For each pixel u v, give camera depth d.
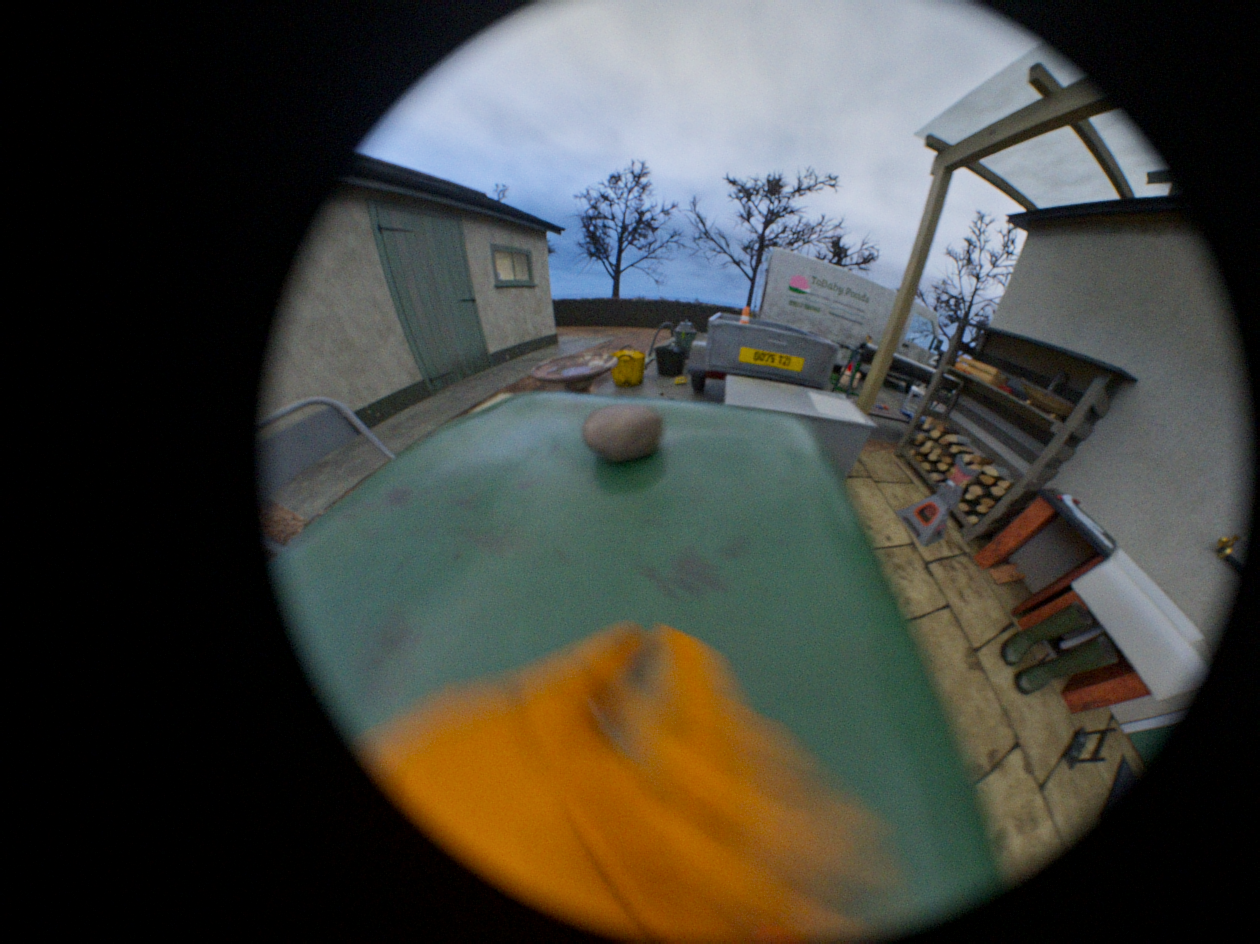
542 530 0.177
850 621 0.166
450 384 1.586
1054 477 0.887
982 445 1.446
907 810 0.050
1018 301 1.035
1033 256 0.831
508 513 0.176
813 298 3.553
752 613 0.169
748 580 0.194
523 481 0.214
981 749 0.330
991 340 1.319
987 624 0.745
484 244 1.450
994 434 1.341
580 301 5.135
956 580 0.970
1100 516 0.594
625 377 2.108
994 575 0.980
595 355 1.060
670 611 0.157
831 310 3.701
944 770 0.065
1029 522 0.807
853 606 0.177
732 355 1.615
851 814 0.055
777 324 2.791
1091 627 0.492
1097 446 0.640
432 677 0.053
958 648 0.663
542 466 0.242
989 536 1.267
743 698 0.115
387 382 0.863
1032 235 0.783
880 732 0.094
